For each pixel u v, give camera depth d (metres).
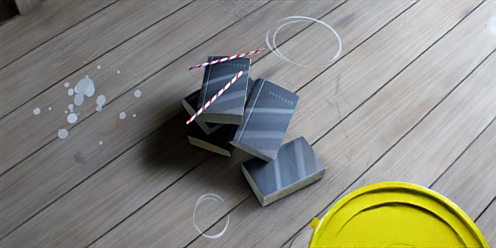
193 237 1.112
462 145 1.282
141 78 1.300
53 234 1.087
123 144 1.207
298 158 1.180
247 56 1.361
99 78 1.290
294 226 1.142
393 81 1.360
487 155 1.274
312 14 1.453
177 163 1.195
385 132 1.280
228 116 1.121
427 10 1.503
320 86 1.332
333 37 1.418
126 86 1.285
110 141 1.208
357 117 1.295
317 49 1.392
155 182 1.167
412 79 1.369
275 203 1.165
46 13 1.380
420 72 1.384
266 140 1.143
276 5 1.458
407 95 1.342
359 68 1.372
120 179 1.164
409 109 1.321
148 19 1.395
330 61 1.376
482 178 1.240
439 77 1.381
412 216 0.781
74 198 1.132
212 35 1.385
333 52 1.392
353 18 1.459
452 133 1.297
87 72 1.296
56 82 1.276
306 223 1.149
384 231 0.764
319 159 1.182
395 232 0.765
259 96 1.170
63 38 1.343
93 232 1.098
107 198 1.139
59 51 1.321
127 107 1.256
